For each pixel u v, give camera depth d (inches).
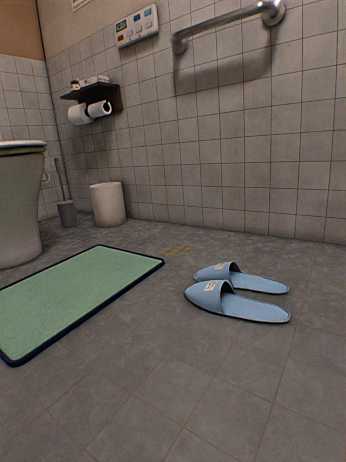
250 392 14.88
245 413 13.66
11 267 36.00
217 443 12.28
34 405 15.03
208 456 11.73
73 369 17.70
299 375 15.60
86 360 18.45
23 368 17.98
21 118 55.20
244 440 12.28
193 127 41.21
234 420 13.35
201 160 42.24
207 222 45.31
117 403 14.94
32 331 21.28
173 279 29.06
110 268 32.11
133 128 48.52
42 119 59.28
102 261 34.41
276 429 12.61
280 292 24.12
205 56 36.43
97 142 55.60
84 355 18.95
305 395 14.24
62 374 17.31
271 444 11.93
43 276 31.38
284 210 36.83
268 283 25.85
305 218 35.43
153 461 11.71
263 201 38.27
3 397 15.63
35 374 17.41
